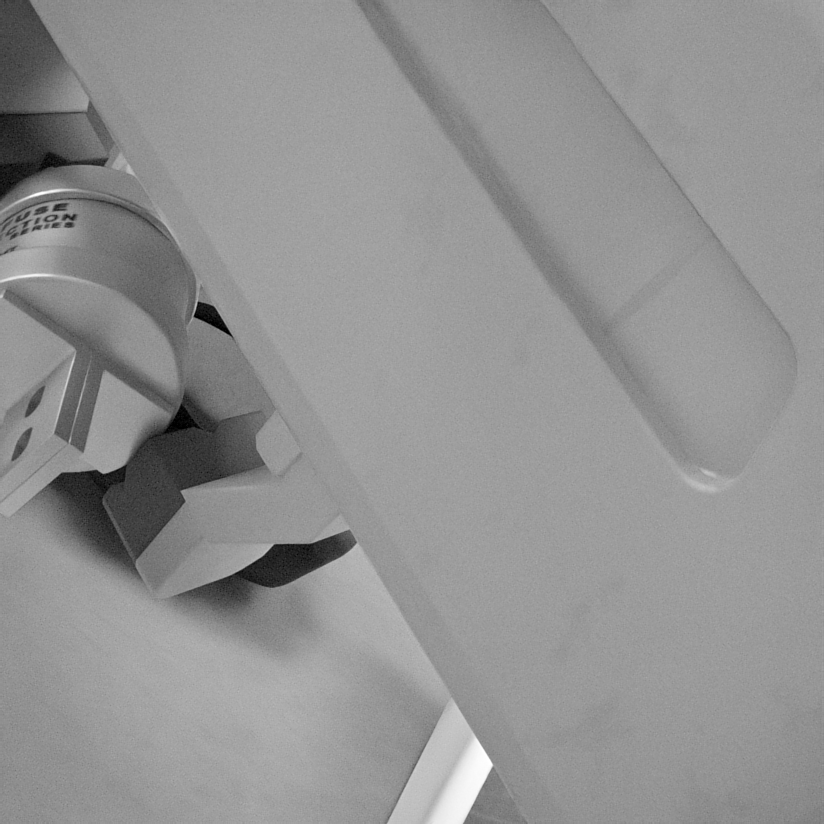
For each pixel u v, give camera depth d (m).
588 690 0.123
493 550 0.127
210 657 0.298
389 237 0.130
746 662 0.113
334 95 0.132
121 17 0.148
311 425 0.140
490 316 0.124
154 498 0.171
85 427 0.156
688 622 0.116
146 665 0.278
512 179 0.124
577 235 0.121
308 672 0.321
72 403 0.157
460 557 0.130
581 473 0.121
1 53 0.185
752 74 0.106
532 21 0.121
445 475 0.130
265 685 0.303
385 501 0.135
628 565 0.119
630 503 0.118
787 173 0.105
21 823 0.215
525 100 0.122
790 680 0.111
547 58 0.120
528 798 0.130
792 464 0.108
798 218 0.105
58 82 0.193
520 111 0.123
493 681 0.129
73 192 0.180
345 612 0.364
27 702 0.242
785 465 0.109
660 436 0.116
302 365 0.139
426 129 0.126
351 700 0.324
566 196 0.121
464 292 0.126
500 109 0.124
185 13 0.143
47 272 0.162
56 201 0.180
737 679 0.114
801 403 0.107
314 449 0.140
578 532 0.122
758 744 0.113
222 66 0.140
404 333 0.131
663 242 0.116
